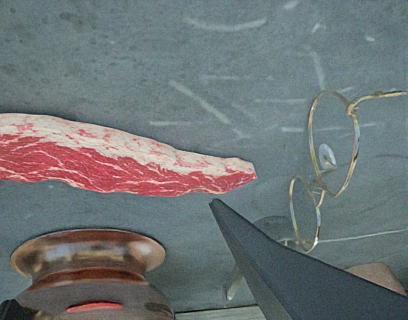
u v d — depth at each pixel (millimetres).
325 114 178
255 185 225
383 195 264
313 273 57
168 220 247
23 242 243
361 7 131
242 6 124
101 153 161
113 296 212
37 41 124
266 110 170
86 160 162
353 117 130
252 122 175
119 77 142
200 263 325
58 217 223
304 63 149
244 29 132
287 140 192
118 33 126
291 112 173
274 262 63
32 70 133
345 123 187
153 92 151
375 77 162
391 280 389
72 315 197
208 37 133
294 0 125
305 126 184
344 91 167
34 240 236
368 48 148
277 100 165
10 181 186
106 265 241
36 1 113
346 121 185
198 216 249
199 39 133
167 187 189
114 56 133
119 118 160
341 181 237
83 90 144
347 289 52
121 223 241
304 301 53
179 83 149
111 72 139
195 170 182
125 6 118
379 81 165
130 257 257
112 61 135
